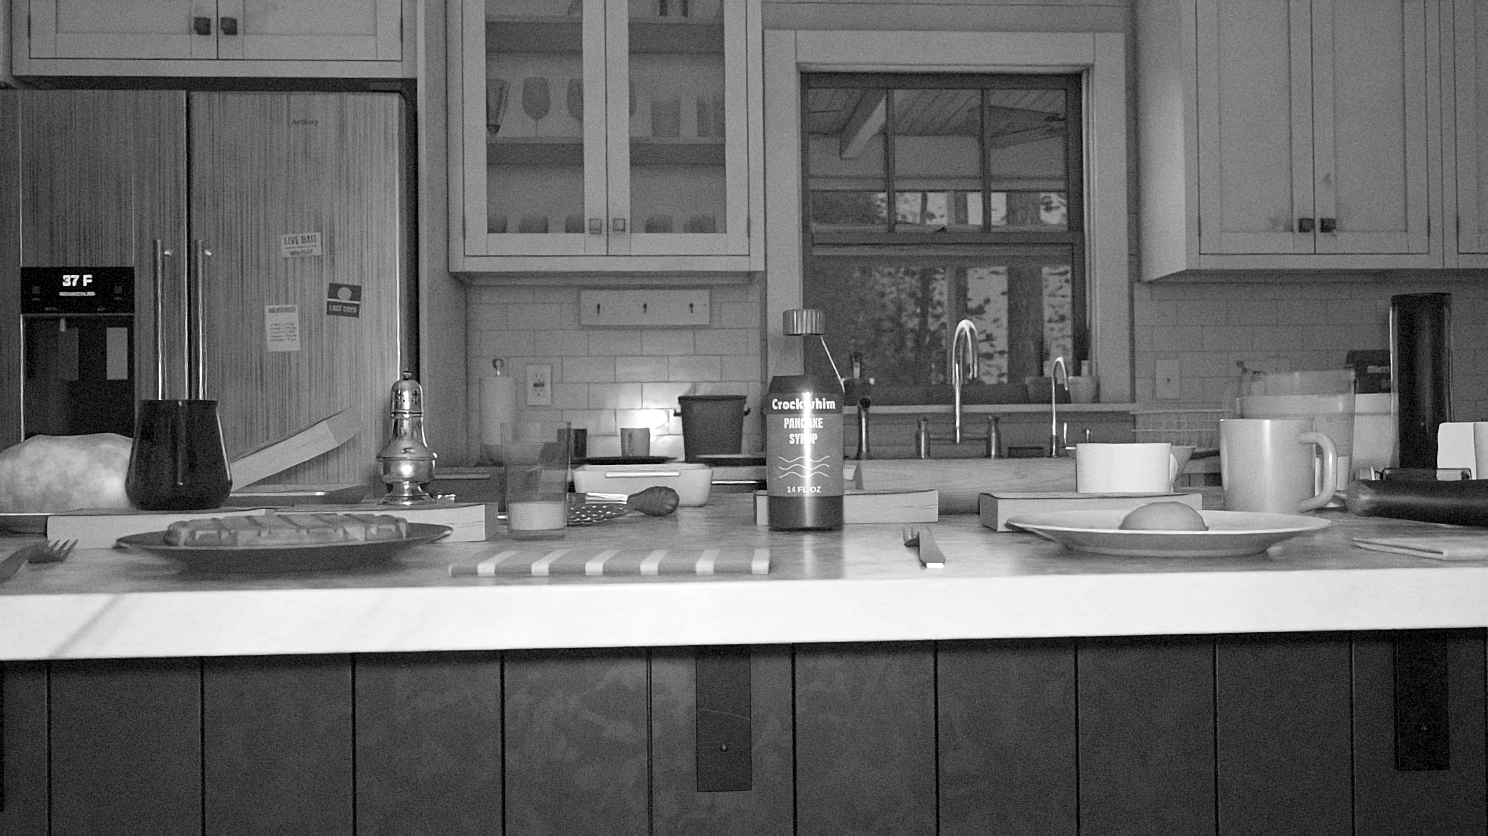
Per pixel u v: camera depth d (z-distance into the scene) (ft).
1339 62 11.836
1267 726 4.171
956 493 4.626
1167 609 2.750
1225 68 11.764
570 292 12.439
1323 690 4.184
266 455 4.525
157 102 9.508
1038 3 12.805
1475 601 2.796
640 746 4.037
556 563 2.837
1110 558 3.069
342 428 4.628
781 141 12.551
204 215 9.521
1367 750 4.192
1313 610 2.772
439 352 10.753
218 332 9.518
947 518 4.445
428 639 2.647
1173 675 4.152
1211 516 3.560
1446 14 11.881
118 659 3.936
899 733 4.091
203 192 9.522
